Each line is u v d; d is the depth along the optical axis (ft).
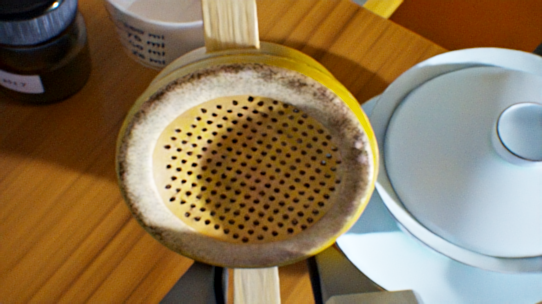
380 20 1.375
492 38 3.521
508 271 0.988
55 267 1.165
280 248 0.736
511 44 3.490
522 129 1.003
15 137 1.234
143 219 0.728
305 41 1.346
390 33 1.367
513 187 0.995
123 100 1.274
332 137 0.710
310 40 1.347
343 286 0.669
